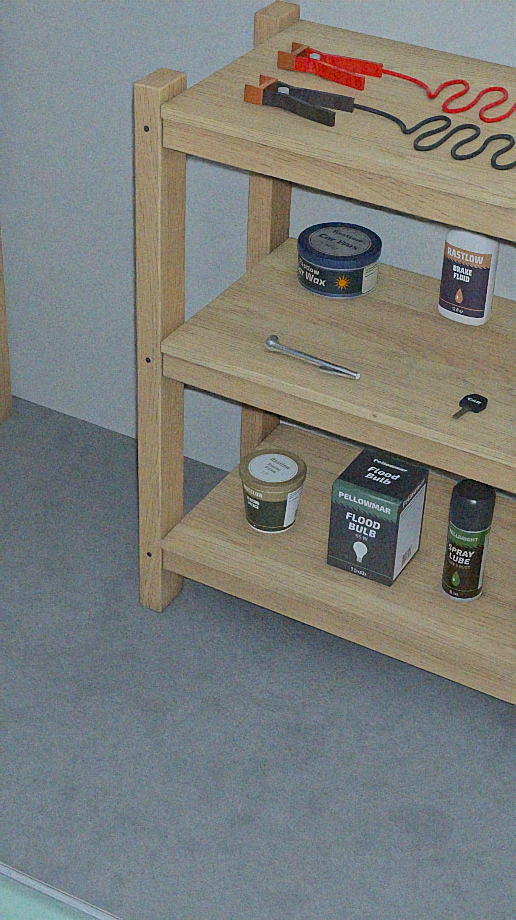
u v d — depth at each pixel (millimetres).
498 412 2022
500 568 2296
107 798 2100
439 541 2343
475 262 2142
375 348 2140
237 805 2098
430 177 1812
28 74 2505
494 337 2174
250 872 2008
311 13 2208
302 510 2394
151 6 2331
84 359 2750
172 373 2159
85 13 2395
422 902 1978
